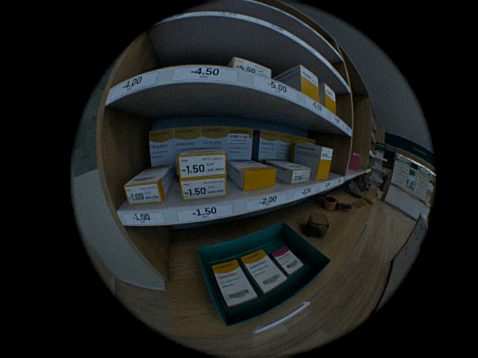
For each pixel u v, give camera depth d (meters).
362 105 0.569
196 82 0.093
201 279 0.207
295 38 0.099
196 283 0.190
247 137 0.313
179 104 0.158
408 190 1.070
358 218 0.461
